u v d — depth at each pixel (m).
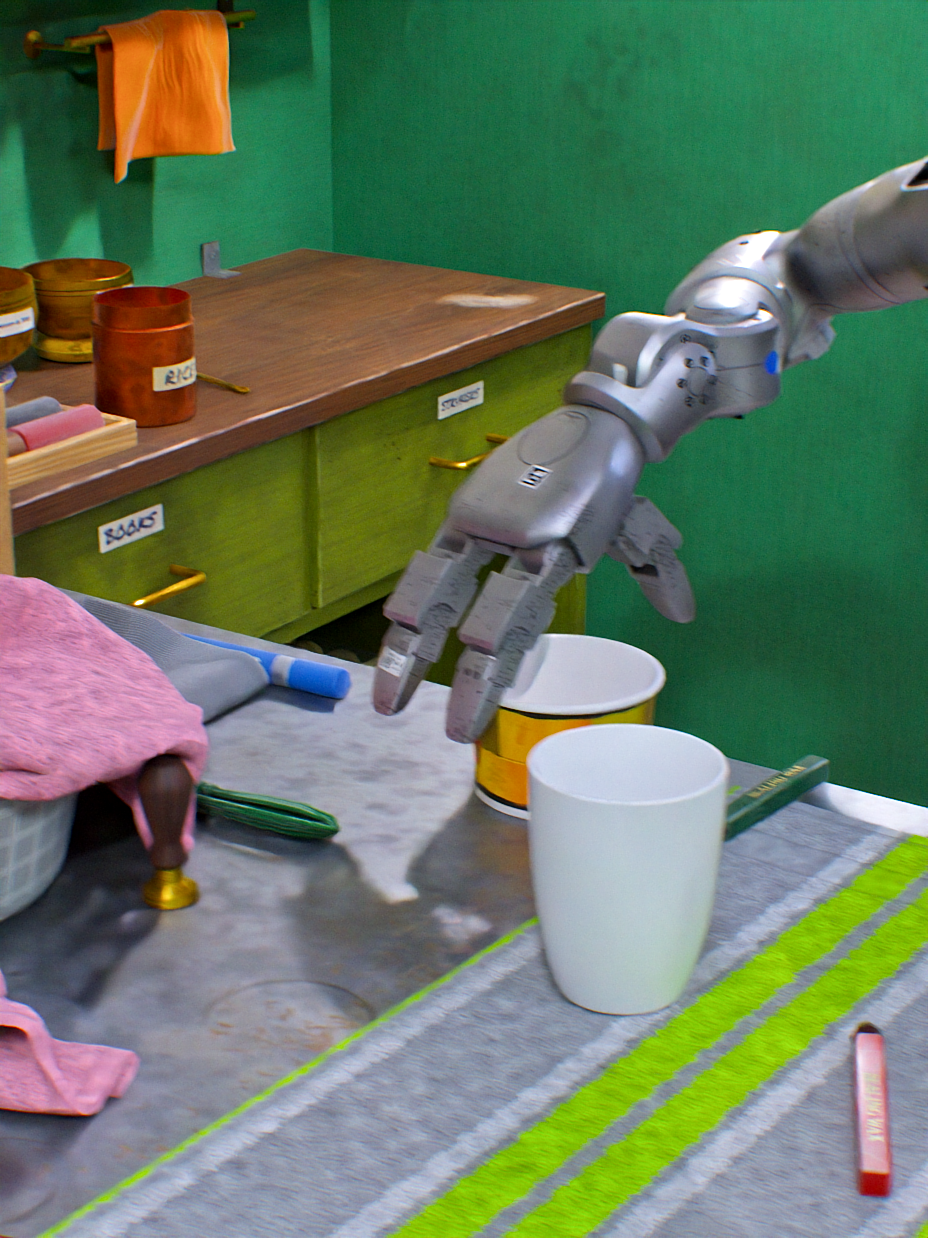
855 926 1.073
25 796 1.015
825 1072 0.957
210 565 1.927
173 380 1.885
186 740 1.071
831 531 2.334
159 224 2.331
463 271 2.483
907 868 1.127
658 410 1.191
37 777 1.009
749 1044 0.978
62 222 2.219
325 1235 0.854
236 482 1.934
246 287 2.346
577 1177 0.888
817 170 2.236
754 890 1.105
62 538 1.776
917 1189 0.882
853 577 2.335
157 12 2.269
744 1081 0.951
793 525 2.355
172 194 2.338
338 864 1.138
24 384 2.010
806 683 2.397
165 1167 0.893
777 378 1.244
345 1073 0.955
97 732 1.035
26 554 1.748
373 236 2.533
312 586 2.061
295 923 1.082
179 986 1.028
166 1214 0.865
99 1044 0.983
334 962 1.049
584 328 2.342
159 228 2.332
